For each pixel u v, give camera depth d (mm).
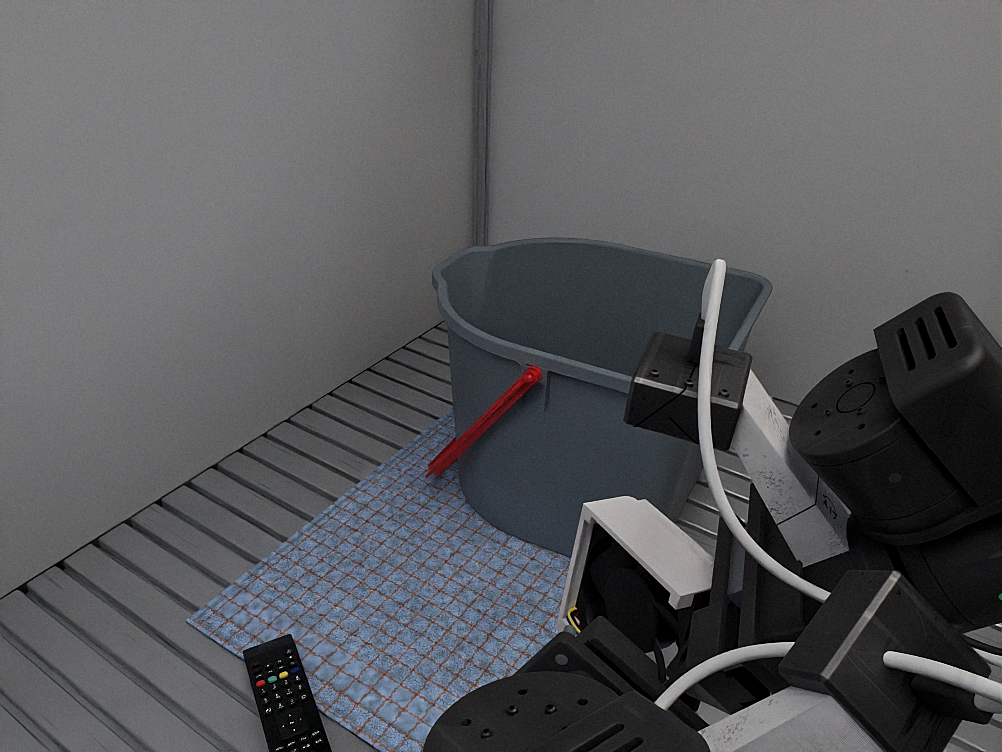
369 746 707
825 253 1064
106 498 911
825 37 954
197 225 895
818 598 296
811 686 228
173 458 974
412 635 806
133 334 871
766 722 236
